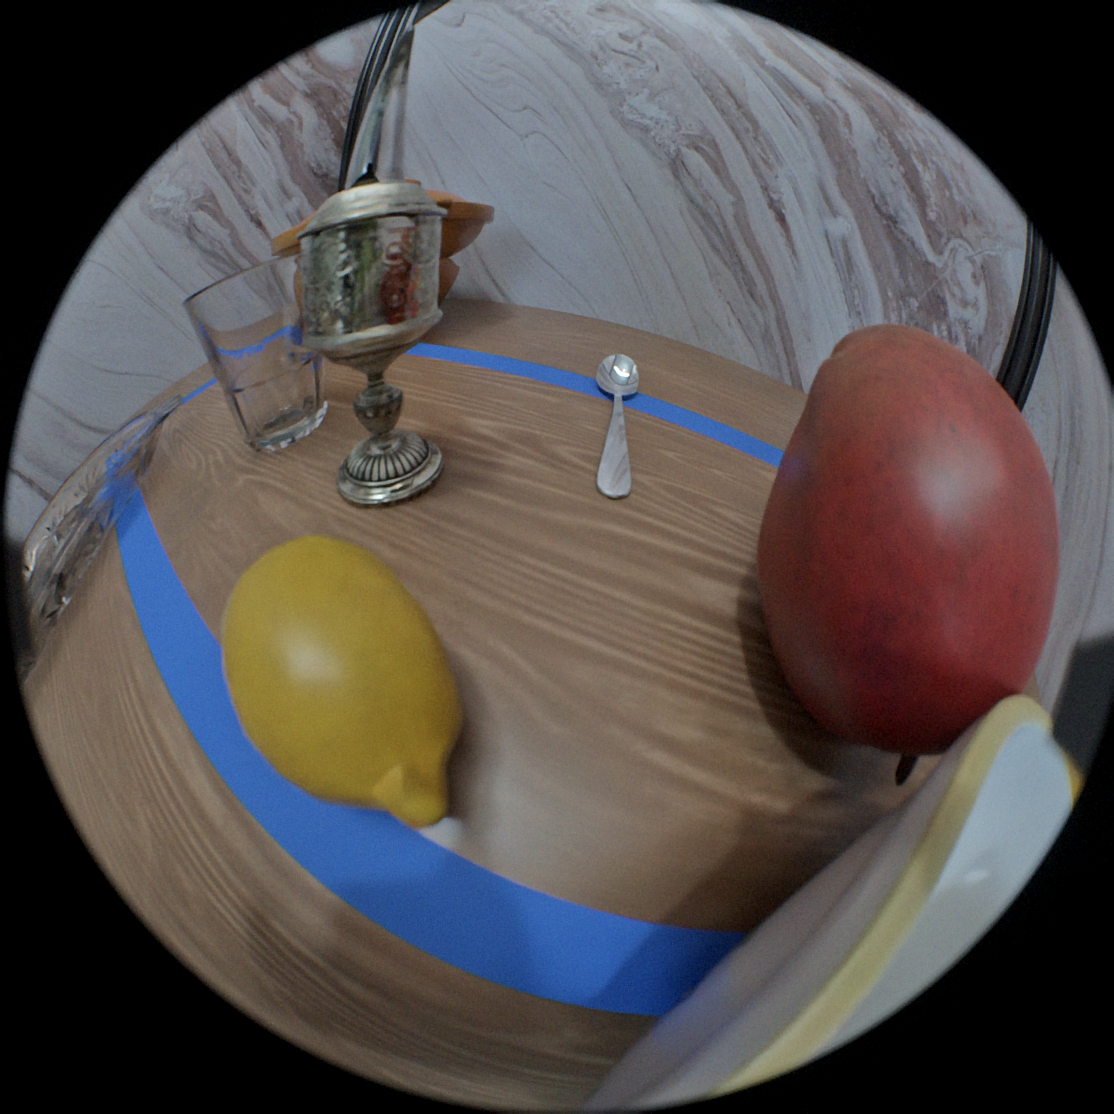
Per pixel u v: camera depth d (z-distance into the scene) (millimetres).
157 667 62
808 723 90
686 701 94
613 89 157
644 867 62
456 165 286
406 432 142
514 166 277
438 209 68
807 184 176
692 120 169
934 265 149
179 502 114
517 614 107
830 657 57
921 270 167
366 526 122
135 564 82
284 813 53
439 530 125
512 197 314
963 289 139
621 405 190
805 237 227
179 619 77
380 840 57
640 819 70
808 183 175
